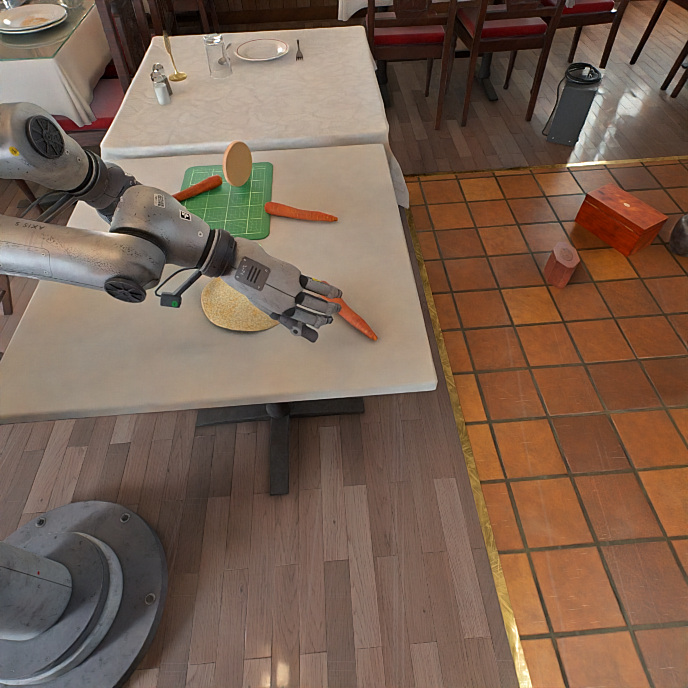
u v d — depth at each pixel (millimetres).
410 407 1548
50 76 1613
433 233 2105
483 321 1774
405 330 798
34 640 1046
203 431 1512
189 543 1298
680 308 1788
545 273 1916
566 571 1231
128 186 663
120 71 1720
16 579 929
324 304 629
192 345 789
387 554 1267
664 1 2842
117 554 1241
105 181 587
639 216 1902
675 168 2369
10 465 1456
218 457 1455
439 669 1107
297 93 1363
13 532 1329
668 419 1498
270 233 969
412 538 1291
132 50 1794
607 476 1388
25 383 749
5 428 1538
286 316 614
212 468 1433
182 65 1506
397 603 1194
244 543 1294
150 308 845
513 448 1449
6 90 1641
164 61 1528
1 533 1329
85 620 1067
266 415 1498
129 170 1130
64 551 1161
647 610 1173
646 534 1284
